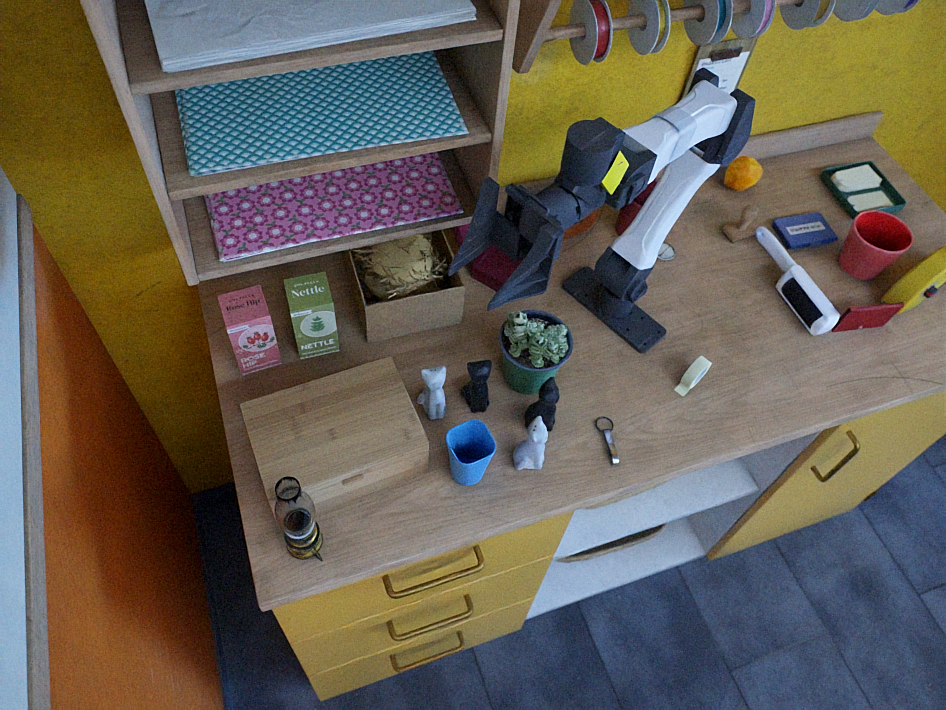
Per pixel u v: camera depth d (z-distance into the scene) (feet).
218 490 6.513
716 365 4.257
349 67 3.161
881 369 4.322
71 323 3.983
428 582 3.746
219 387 3.953
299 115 2.968
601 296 4.297
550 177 4.760
